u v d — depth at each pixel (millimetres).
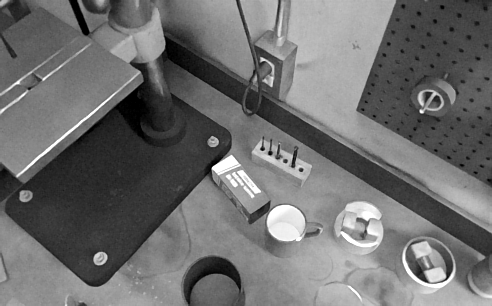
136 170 992
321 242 956
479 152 764
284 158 1013
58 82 656
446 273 899
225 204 997
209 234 961
